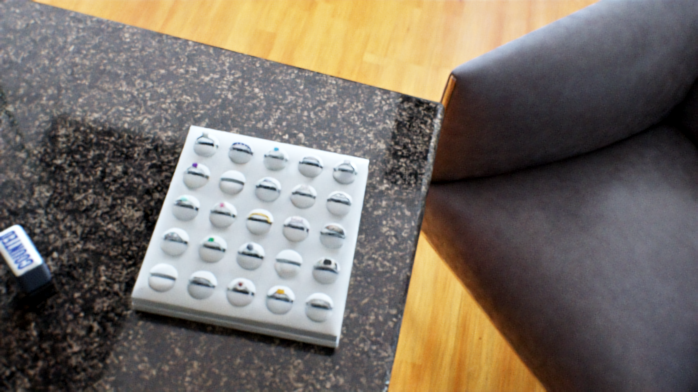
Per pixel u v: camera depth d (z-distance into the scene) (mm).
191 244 669
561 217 1294
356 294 690
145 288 641
